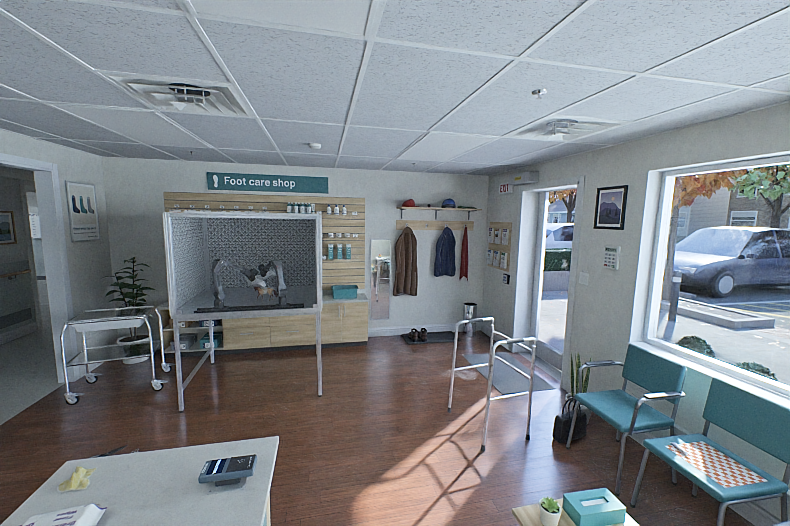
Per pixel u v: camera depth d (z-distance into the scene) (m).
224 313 2.981
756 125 1.974
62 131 2.803
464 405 3.206
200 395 3.304
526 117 2.191
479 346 4.704
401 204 4.870
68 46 1.367
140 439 2.647
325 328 4.460
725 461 1.851
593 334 3.168
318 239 3.111
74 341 3.537
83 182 3.714
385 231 4.870
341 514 2.009
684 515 2.049
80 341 3.641
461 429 2.839
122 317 3.191
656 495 2.193
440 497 2.143
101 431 2.737
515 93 1.780
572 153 3.324
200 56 1.429
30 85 1.798
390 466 2.402
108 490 1.167
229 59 1.450
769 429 1.773
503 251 4.694
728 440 2.127
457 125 2.404
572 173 3.410
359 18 1.121
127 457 1.326
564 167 3.520
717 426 2.185
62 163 3.418
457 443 2.661
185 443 2.609
